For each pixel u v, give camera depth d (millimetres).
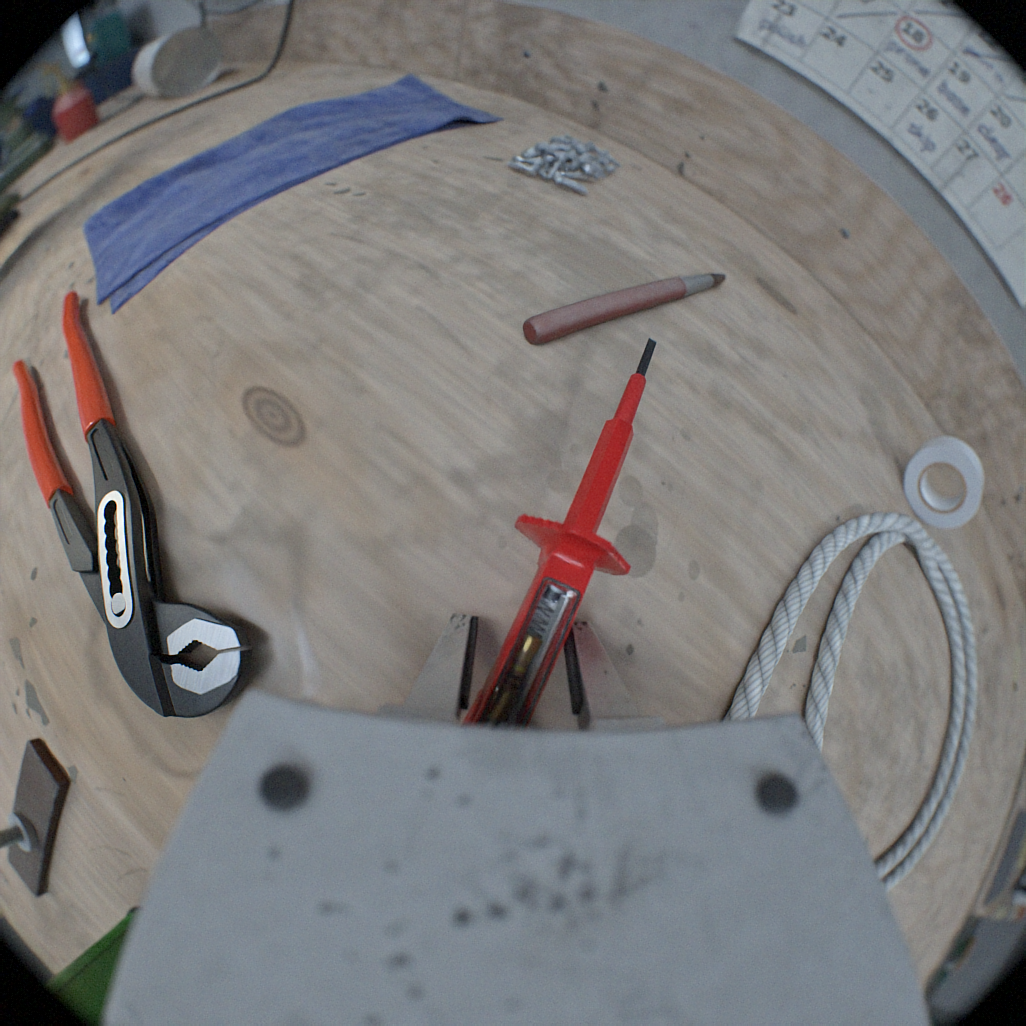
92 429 91
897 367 230
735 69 141
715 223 218
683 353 165
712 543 140
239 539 108
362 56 232
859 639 144
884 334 221
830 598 146
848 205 167
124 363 112
